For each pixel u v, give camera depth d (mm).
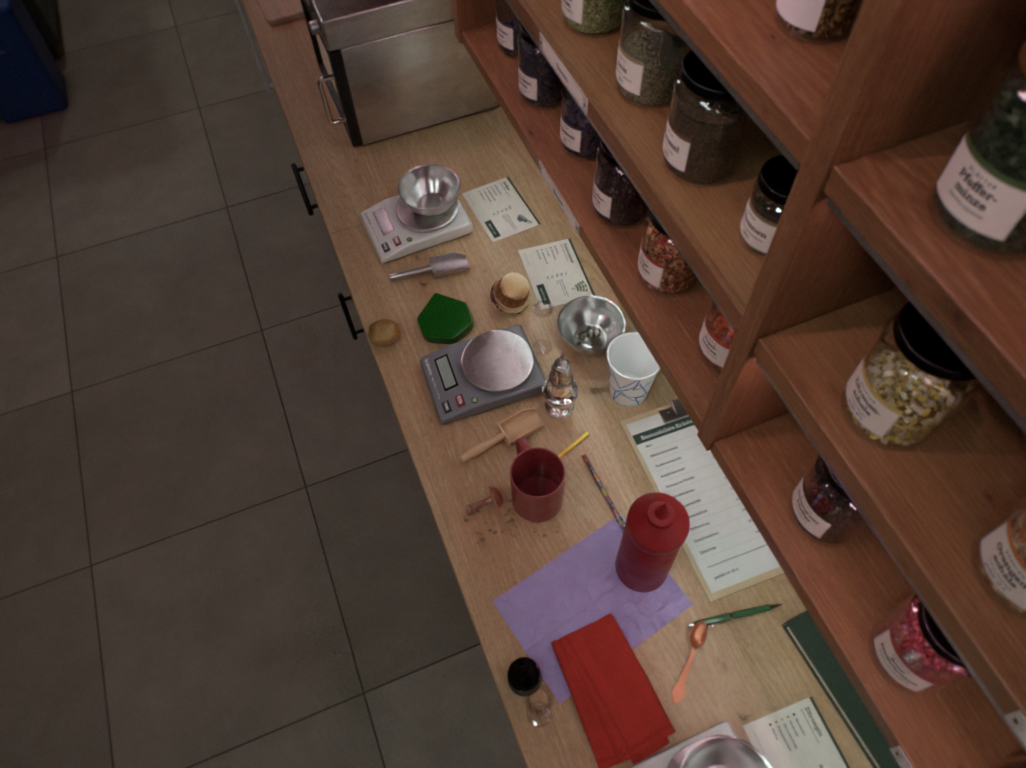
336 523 2130
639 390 1219
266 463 2233
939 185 510
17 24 2778
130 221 2759
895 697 770
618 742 1000
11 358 2450
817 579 835
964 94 548
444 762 1807
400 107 1573
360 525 2125
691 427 1249
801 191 593
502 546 1153
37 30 3008
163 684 1913
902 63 493
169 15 3428
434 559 2069
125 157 2939
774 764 989
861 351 730
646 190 866
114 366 2426
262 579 2050
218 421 2311
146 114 3071
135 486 2202
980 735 750
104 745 1841
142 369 2420
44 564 2084
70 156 2949
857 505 679
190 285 2596
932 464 666
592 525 1167
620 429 1254
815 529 832
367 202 1540
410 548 2087
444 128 1653
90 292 2589
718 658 1061
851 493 678
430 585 2032
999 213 474
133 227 2743
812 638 1051
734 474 904
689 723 1018
